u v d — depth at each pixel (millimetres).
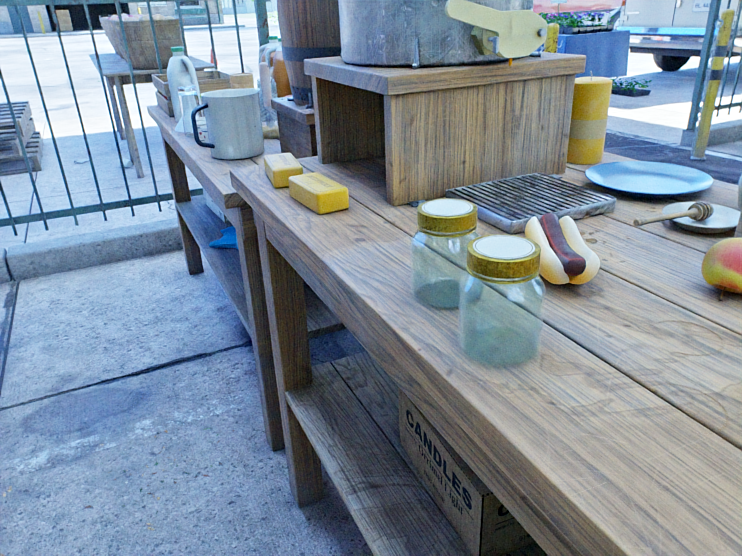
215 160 1600
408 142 902
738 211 805
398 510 1014
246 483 1575
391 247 783
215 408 1870
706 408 460
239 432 1763
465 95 915
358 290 670
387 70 900
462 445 586
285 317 1264
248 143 1588
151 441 1743
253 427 1781
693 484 392
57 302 2603
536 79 962
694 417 455
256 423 1797
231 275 1923
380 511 1014
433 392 539
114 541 1424
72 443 1750
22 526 1480
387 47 916
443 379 515
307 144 1406
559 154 1042
